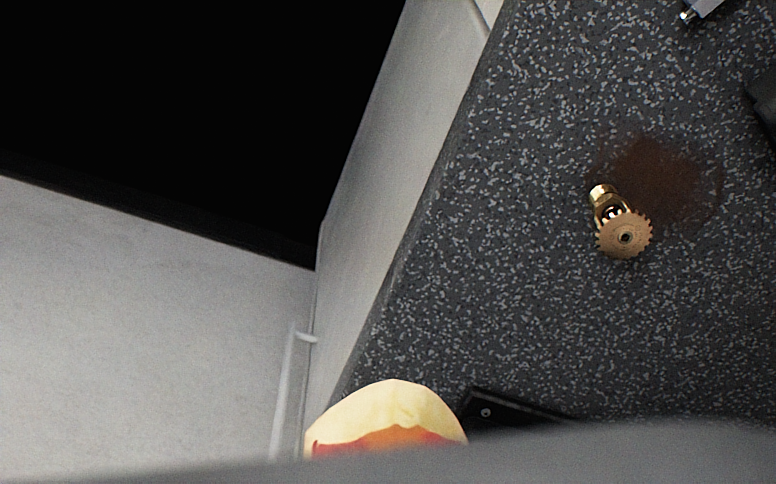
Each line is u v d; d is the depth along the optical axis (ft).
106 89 4.905
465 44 2.498
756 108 1.516
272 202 5.172
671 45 1.572
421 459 0.201
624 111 1.664
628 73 1.619
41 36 4.771
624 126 1.682
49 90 4.957
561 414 2.105
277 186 5.106
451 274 1.945
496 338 2.025
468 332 2.027
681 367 1.992
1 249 4.403
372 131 4.034
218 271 4.803
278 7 4.493
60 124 5.075
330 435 0.892
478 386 2.114
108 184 5.198
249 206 5.210
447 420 0.884
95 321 4.131
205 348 4.197
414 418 0.857
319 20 4.501
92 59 4.811
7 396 3.550
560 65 1.634
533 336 2.006
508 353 2.044
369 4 4.410
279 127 4.890
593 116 1.682
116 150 5.122
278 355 4.314
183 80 4.809
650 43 1.577
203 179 5.151
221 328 4.369
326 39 4.555
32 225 4.668
